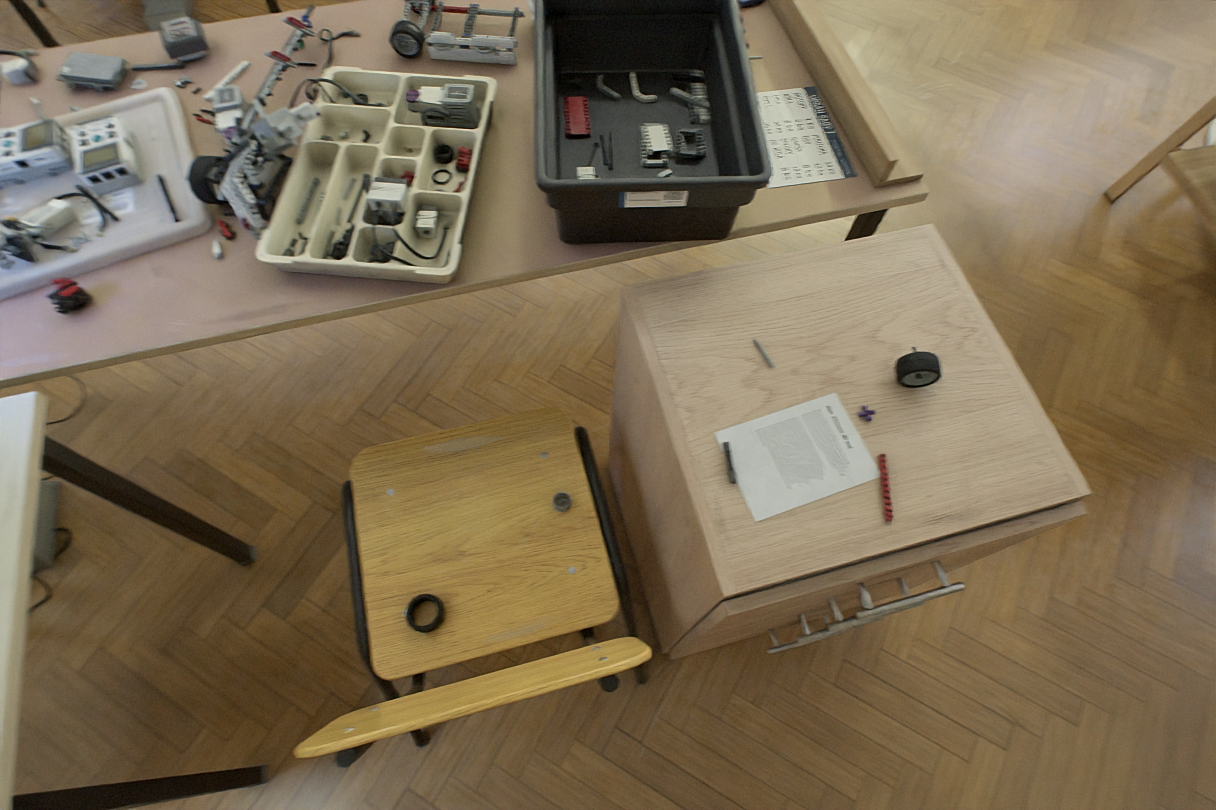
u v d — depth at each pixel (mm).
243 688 1386
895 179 1059
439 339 1756
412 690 937
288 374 1702
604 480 1601
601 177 1055
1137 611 1496
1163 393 1739
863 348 937
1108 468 1644
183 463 1593
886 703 1403
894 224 1960
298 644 1426
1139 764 1363
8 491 819
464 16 1221
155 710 1364
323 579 1485
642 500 1228
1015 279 1885
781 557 808
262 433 1631
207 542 1332
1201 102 2224
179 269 967
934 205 1996
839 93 1104
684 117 1117
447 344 1750
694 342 934
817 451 867
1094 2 2440
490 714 1377
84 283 953
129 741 1338
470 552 1071
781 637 1456
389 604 1033
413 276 950
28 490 826
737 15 1009
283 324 939
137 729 1348
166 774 1315
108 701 1368
